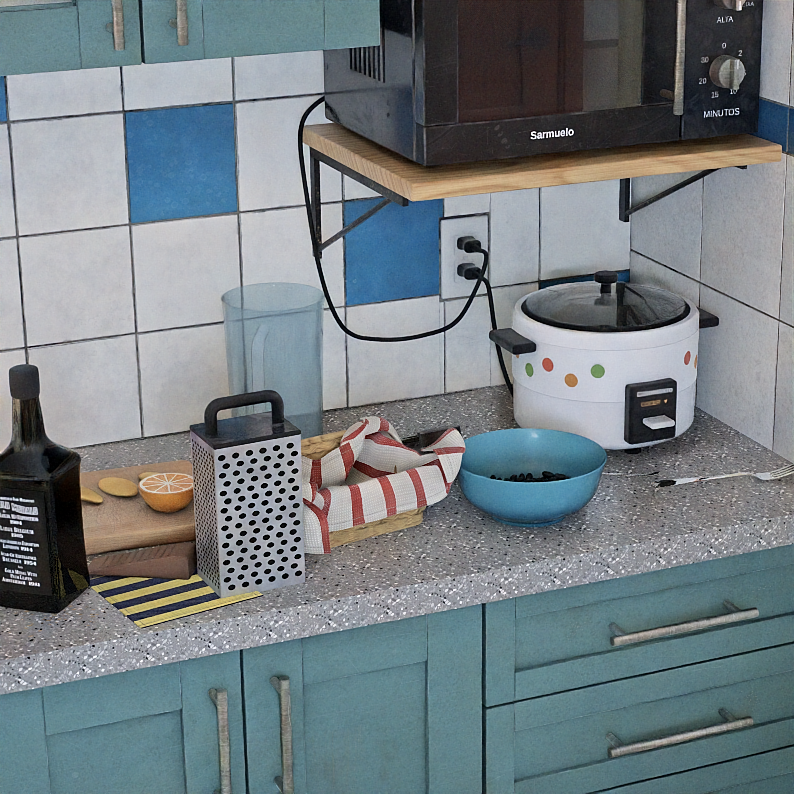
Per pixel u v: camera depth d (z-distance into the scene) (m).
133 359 2.687
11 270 2.586
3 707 2.138
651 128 2.462
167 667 2.200
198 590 2.248
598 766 2.473
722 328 2.726
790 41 2.477
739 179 2.633
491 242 2.844
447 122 2.354
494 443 2.513
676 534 2.385
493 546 2.359
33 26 2.197
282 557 2.247
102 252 2.626
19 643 2.129
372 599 2.244
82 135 2.569
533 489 2.348
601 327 2.573
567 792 2.466
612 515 2.444
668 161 2.466
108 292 2.646
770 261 2.590
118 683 2.183
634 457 2.633
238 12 2.282
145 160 2.612
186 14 2.215
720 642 2.490
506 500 2.365
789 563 2.495
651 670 2.461
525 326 2.621
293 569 2.258
